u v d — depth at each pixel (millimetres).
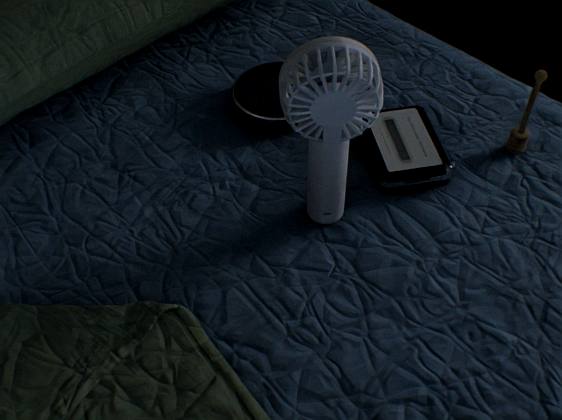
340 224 693
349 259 667
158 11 832
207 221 704
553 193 717
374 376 581
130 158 768
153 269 666
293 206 711
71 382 577
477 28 1952
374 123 755
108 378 581
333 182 645
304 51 561
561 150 759
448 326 615
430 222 692
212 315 630
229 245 683
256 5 967
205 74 867
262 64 834
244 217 704
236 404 563
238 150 769
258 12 956
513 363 588
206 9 894
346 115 574
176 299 642
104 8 790
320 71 541
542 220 693
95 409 563
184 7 859
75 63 781
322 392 574
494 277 648
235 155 764
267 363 594
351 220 696
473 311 624
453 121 793
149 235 695
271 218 703
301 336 610
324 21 936
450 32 1827
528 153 755
